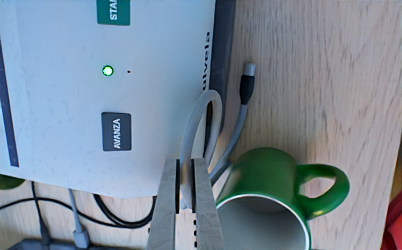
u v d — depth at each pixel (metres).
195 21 0.183
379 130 0.288
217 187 0.349
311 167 0.289
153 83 0.183
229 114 0.318
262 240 0.295
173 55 0.183
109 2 0.163
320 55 0.280
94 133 0.189
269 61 0.292
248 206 0.338
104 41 0.172
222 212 0.291
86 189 0.207
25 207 0.432
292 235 0.281
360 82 0.279
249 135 0.320
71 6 0.164
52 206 0.419
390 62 0.268
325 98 0.291
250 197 0.335
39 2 0.163
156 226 0.143
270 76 0.296
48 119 0.185
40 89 0.179
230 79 0.306
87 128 0.188
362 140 0.295
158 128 0.195
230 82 0.307
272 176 0.256
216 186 0.348
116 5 0.164
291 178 0.267
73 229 0.423
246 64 0.289
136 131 0.191
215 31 0.215
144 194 0.213
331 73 0.282
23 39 0.169
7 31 0.169
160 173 0.207
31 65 0.174
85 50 0.172
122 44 0.173
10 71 0.177
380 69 0.272
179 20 0.178
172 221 0.146
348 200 0.317
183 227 0.378
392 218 0.884
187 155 0.180
